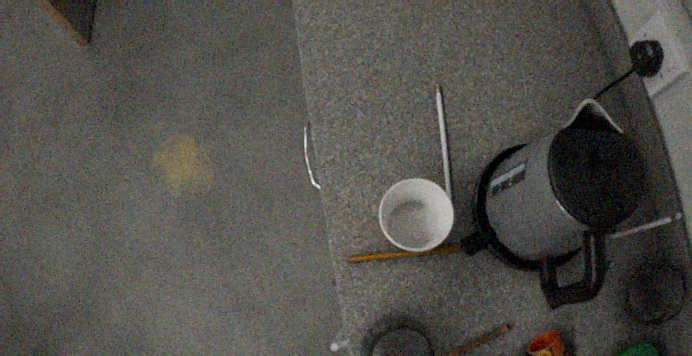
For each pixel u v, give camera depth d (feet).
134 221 5.160
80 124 5.468
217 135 5.402
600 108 1.531
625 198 1.420
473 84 2.304
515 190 1.726
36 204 5.212
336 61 2.338
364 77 2.315
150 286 4.979
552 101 2.283
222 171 5.297
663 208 2.061
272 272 5.023
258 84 5.552
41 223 5.151
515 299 2.051
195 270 5.027
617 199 1.418
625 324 2.004
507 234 1.898
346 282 2.080
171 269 5.028
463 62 2.334
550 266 1.869
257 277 5.010
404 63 2.333
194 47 5.695
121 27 5.810
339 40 2.367
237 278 5.007
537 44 2.363
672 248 2.008
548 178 1.472
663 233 2.081
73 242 5.096
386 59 2.338
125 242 5.100
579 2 2.437
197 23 5.784
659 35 1.663
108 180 5.282
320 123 2.258
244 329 4.872
